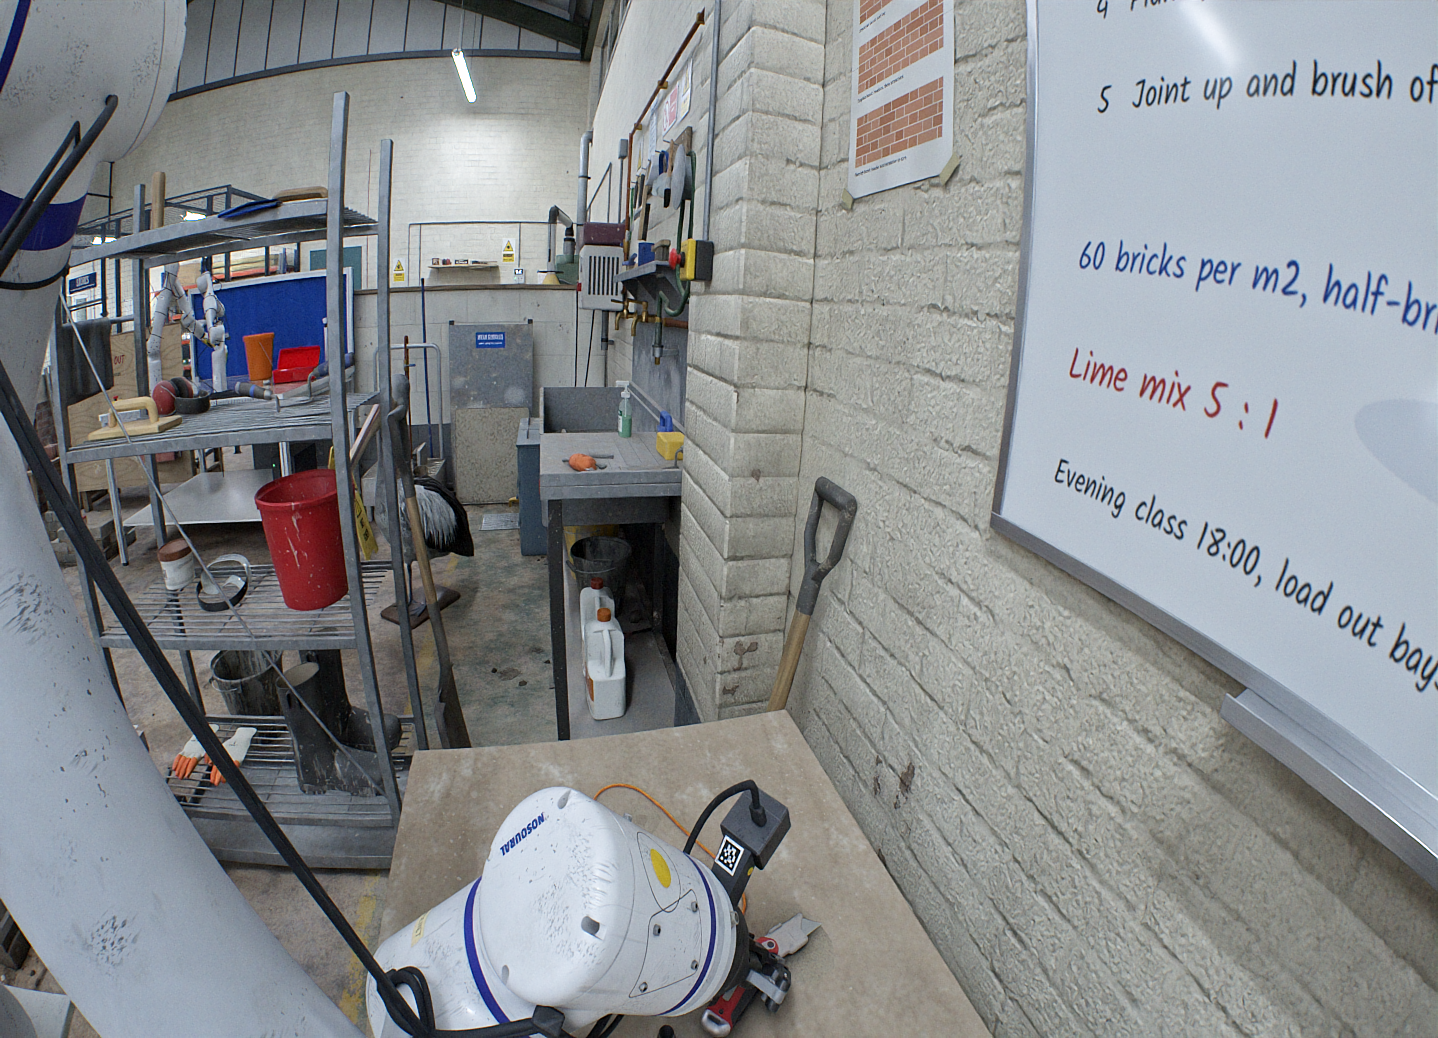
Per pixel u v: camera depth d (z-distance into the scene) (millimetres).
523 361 4152
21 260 137
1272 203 275
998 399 643
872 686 941
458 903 291
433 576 3003
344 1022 173
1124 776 459
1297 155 242
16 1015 152
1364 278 206
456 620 2615
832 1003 462
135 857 106
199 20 4786
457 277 7421
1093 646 509
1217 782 354
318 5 5555
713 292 1215
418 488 2495
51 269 167
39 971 533
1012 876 604
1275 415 299
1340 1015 182
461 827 610
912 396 816
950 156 681
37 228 141
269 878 1174
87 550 113
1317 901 234
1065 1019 486
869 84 849
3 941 456
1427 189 137
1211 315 351
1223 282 334
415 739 1839
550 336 4421
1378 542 212
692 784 730
